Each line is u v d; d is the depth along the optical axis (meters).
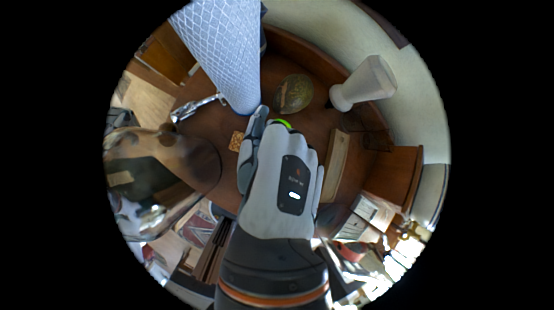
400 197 0.131
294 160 0.069
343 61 0.154
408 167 0.136
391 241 0.899
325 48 0.147
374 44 0.067
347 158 0.252
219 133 0.197
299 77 0.132
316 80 0.219
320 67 0.179
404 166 0.150
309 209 0.061
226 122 0.197
